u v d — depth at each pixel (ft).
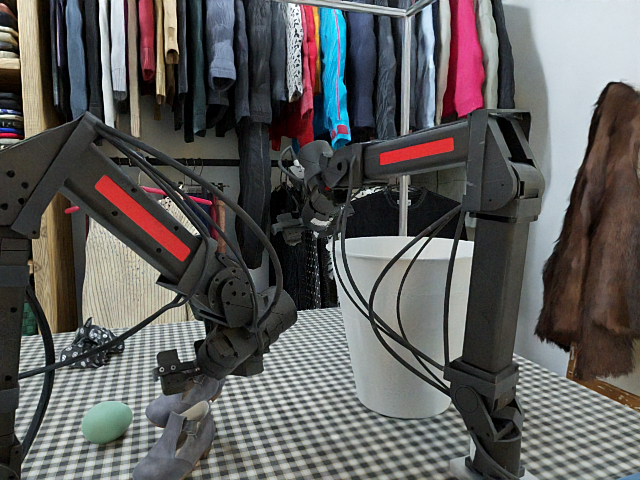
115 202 1.481
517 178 1.696
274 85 5.042
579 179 5.072
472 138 1.762
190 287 1.679
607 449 2.203
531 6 6.262
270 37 4.732
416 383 2.432
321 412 2.586
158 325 4.180
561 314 4.956
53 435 2.332
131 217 1.521
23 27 4.060
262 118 4.834
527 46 6.362
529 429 2.394
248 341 1.896
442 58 5.605
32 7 4.067
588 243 4.840
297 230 2.773
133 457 2.150
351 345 2.613
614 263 4.483
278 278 1.455
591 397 2.749
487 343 1.844
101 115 4.495
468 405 1.874
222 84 4.797
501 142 1.723
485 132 1.716
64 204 5.285
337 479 1.994
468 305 1.898
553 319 5.141
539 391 2.836
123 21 4.303
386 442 2.282
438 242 3.010
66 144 1.293
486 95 5.647
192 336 3.880
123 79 4.344
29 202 1.251
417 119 5.779
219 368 1.981
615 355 4.623
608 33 5.235
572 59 5.699
